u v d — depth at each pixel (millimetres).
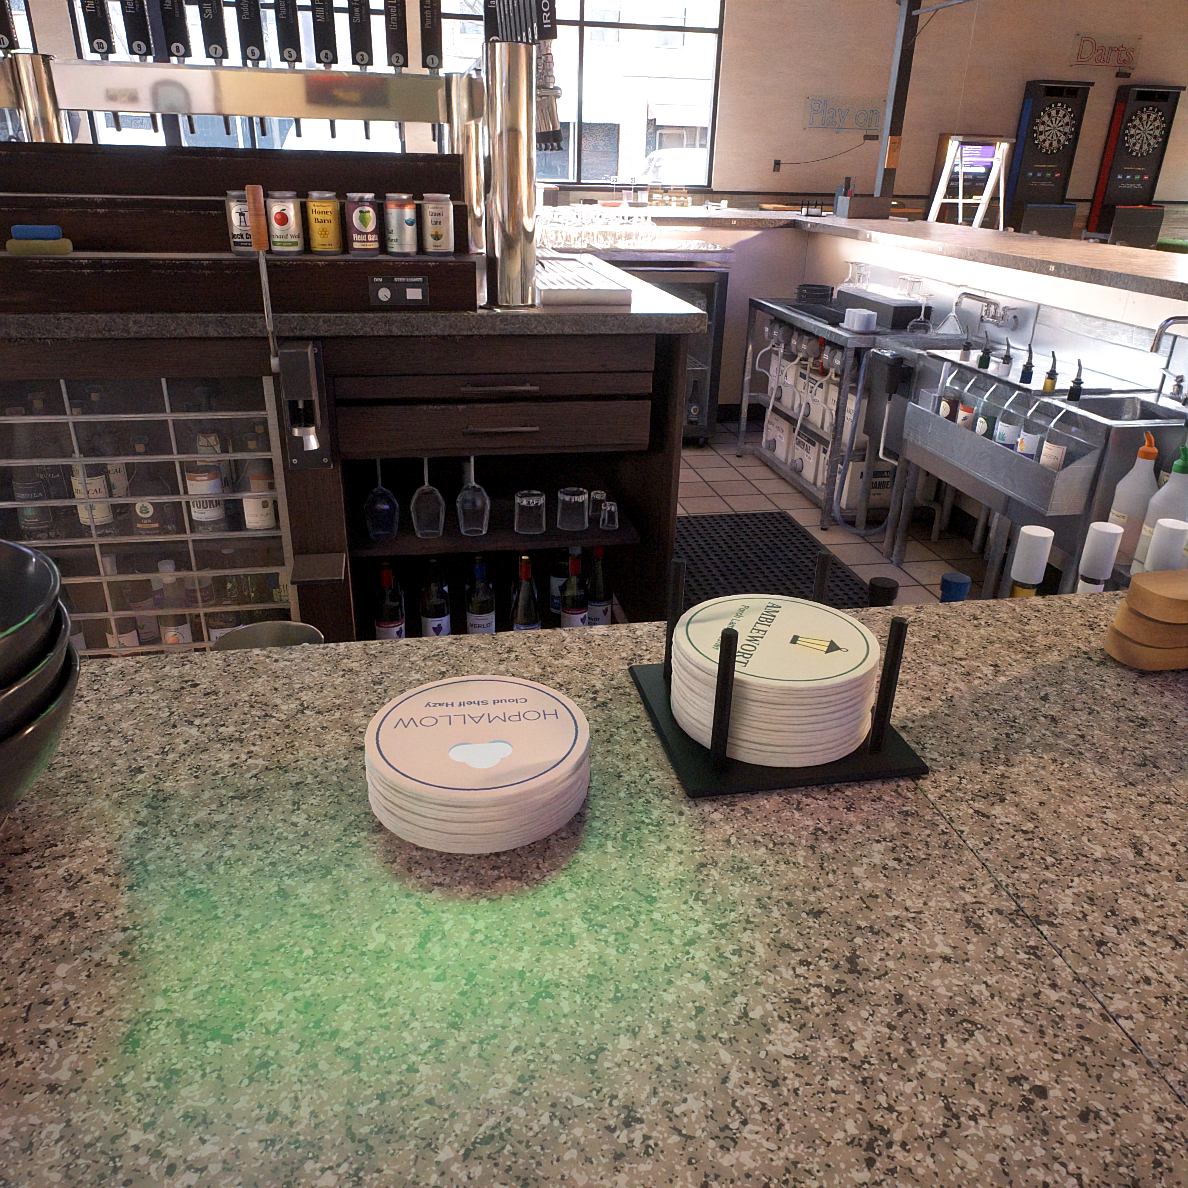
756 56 9322
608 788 432
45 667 354
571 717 434
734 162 9700
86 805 412
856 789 437
